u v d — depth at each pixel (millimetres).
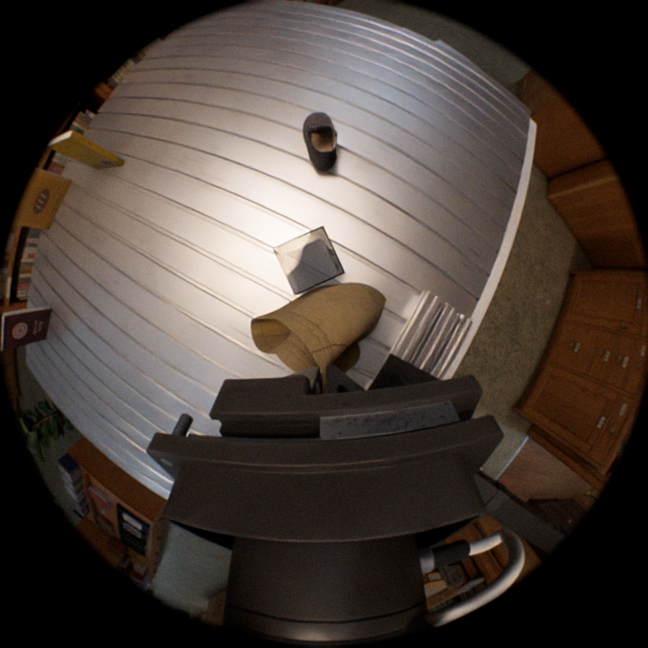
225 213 384
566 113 476
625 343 561
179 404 431
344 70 342
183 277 408
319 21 301
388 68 341
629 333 544
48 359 403
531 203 1071
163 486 465
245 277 402
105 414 431
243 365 423
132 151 346
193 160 364
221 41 301
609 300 742
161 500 1080
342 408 64
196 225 384
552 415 920
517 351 1200
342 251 403
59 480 1298
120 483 964
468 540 1124
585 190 714
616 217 610
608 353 670
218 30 287
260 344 342
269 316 317
